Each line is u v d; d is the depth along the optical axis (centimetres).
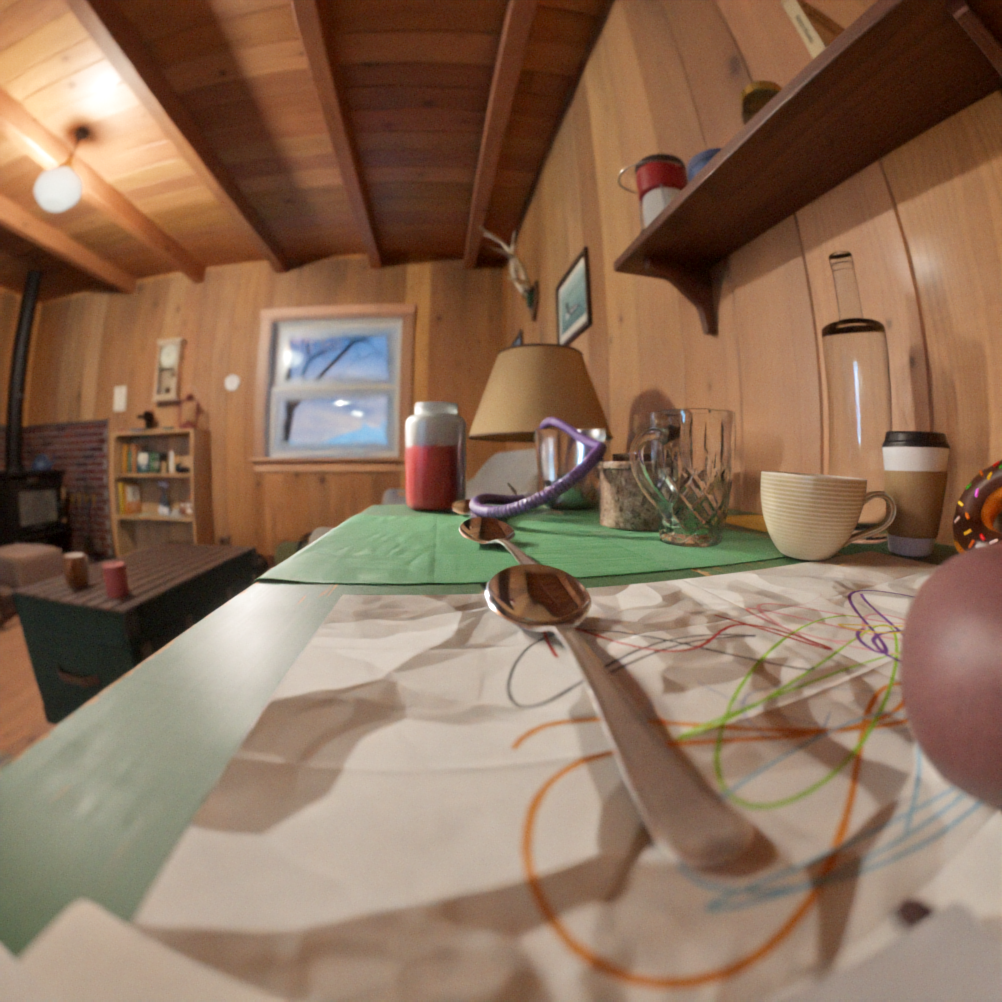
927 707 5.3
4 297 198.9
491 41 113.0
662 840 6.0
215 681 11.8
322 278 302.2
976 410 25.6
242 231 242.4
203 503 281.9
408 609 21.0
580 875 5.6
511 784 8.4
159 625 91.1
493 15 99.2
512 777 8.7
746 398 64.5
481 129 170.9
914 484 24.9
